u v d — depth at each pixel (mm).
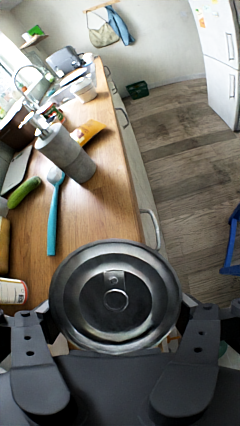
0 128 525
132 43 1271
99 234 330
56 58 949
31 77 1047
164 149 1459
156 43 1260
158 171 1395
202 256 1014
